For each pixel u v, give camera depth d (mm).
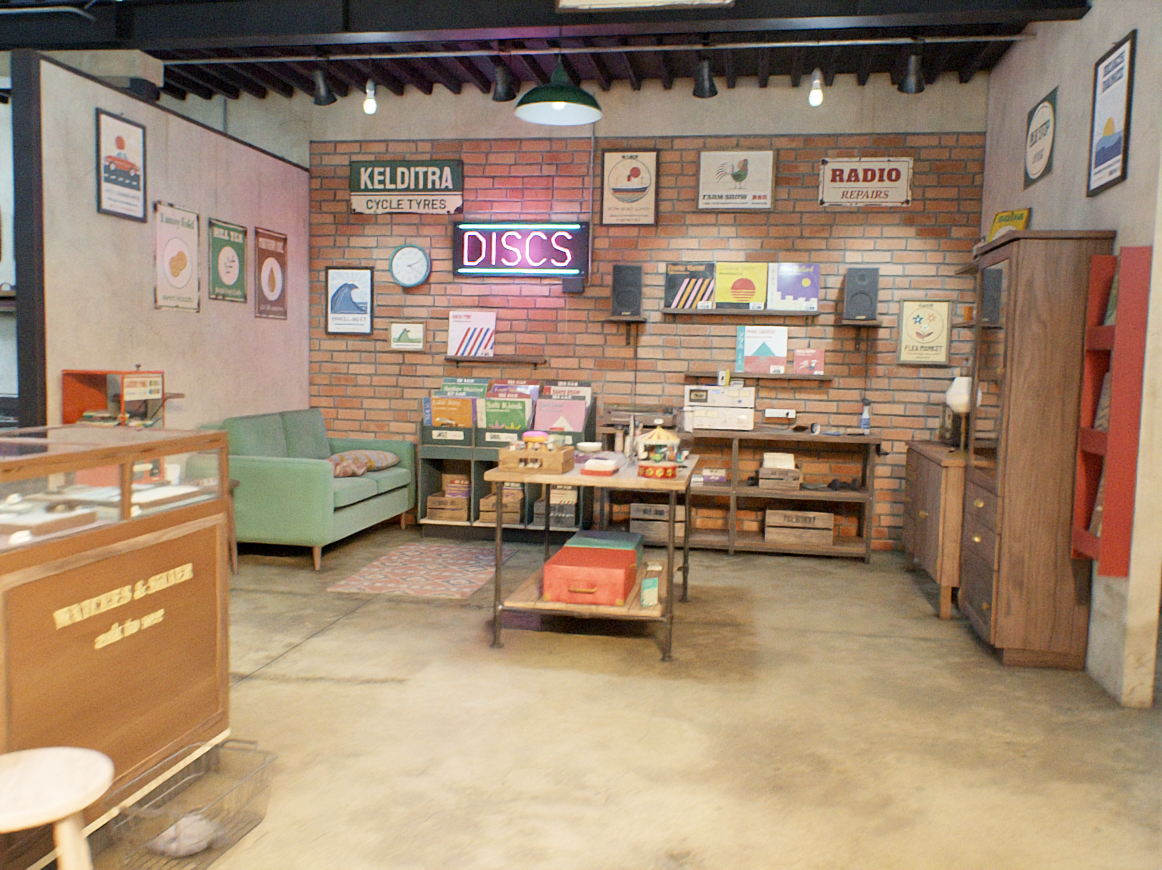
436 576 5157
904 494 5594
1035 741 3098
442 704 3291
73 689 2129
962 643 4174
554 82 4068
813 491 5809
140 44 4875
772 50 5591
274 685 3435
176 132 5133
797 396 6211
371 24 4669
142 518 2349
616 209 6306
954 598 4980
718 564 5662
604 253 6351
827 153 6074
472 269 6488
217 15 4800
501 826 2450
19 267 4183
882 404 6125
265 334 6148
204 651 2641
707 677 3641
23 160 4141
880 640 4188
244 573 5132
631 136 6272
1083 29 4154
